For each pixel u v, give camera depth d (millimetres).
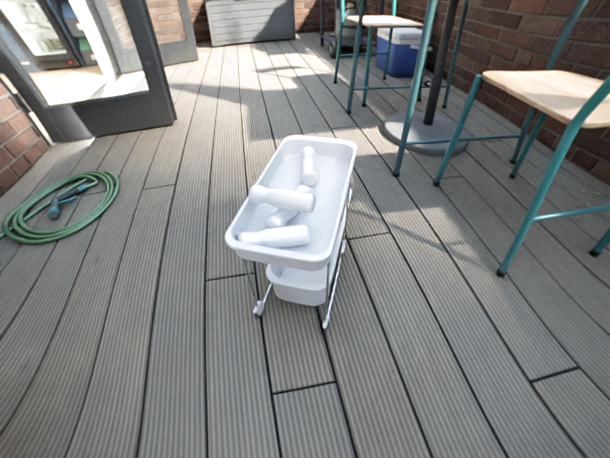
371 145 1375
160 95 1471
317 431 563
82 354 674
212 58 2749
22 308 770
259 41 3262
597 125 569
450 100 1825
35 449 537
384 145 1376
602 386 596
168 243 954
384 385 628
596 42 1130
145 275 860
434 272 849
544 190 644
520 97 690
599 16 1112
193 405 599
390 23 1484
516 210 1037
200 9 3178
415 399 600
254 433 561
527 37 1388
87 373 641
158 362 668
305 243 542
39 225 1035
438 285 816
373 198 1096
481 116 1653
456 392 604
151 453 529
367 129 1495
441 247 917
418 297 791
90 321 743
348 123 1547
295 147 773
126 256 915
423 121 1417
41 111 1411
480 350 670
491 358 653
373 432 557
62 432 554
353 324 742
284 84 2030
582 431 540
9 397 605
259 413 590
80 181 1220
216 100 1859
